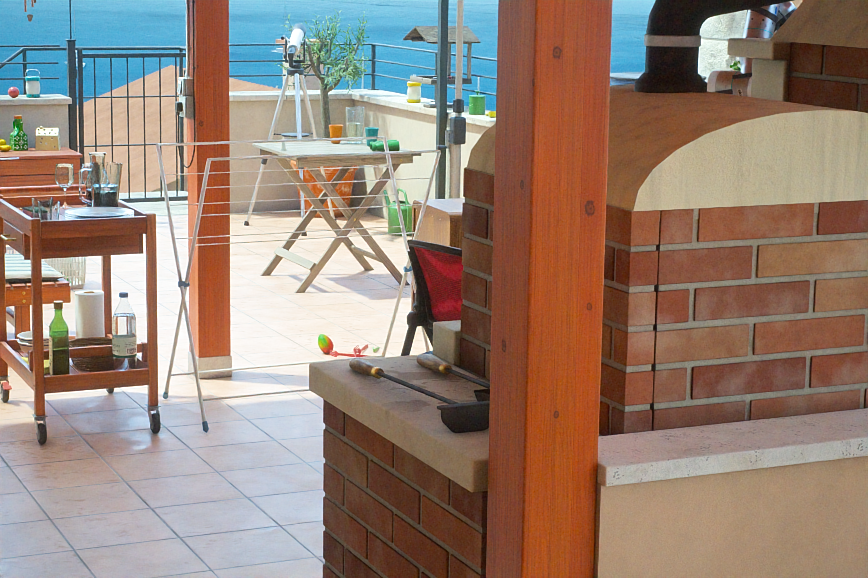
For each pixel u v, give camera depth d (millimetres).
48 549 5378
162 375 7612
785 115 3302
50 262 9433
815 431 3305
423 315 6055
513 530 3068
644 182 3205
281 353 8067
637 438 3237
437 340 3970
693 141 3231
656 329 3272
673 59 3730
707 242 3283
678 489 3137
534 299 2969
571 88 2930
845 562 3315
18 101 11667
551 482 3041
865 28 3859
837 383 3451
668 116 3438
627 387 3262
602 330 3322
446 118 11164
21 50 12862
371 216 12347
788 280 3370
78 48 13026
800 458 3214
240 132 12342
